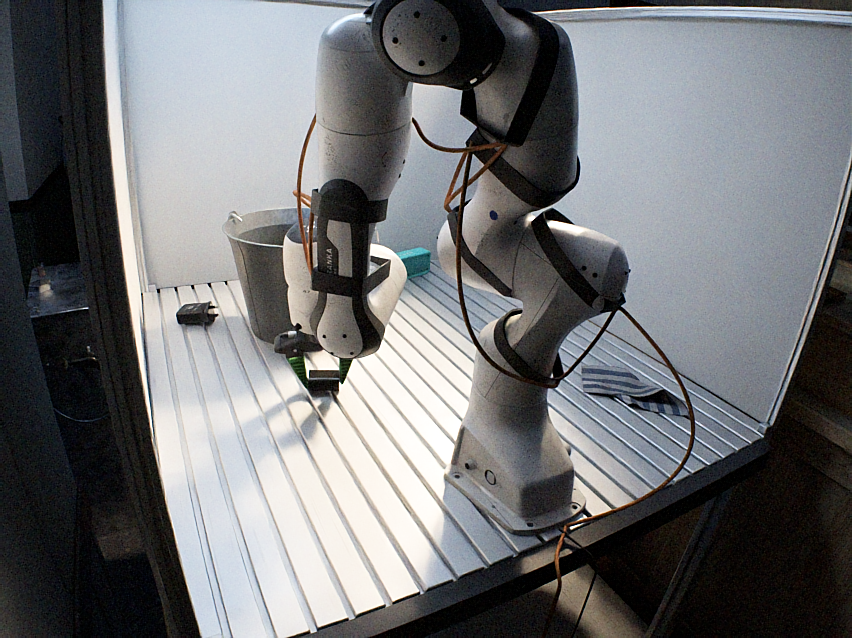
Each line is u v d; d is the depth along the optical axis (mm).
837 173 788
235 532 684
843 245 2586
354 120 557
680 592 1131
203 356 1078
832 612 952
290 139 1394
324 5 1292
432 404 982
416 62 450
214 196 1361
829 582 960
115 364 348
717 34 936
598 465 848
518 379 671
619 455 873
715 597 1237
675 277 1129
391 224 1635
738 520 1168
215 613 555
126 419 367
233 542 653
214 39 1208
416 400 1002
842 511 936
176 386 968
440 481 793
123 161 1047
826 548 968
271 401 952
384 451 849
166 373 1006
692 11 958
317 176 1469
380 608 589
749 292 975
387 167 601
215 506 707
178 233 1353
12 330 434
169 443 818
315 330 708
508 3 4864
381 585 621
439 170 1637
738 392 1021
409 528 703
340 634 552
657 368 1165
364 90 537
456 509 741
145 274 1334
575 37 1271
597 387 1061
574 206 1376
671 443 909
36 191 2054
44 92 2330
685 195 1075
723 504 1016
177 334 1156
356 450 846
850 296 1038
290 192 1452
